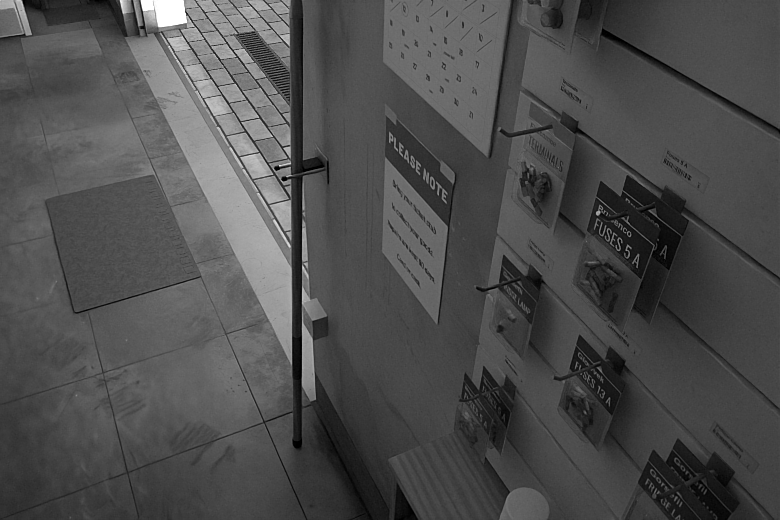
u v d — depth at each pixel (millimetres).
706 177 557
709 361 609
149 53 4038
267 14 4540
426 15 918
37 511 1882
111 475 1972
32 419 2105
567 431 853
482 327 983
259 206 2954
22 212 2869
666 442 691
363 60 1152
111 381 2224
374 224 1313
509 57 786
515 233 837
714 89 528
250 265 2670
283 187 3074
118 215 2866
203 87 3747
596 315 737
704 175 558
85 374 2242
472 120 886
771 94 487
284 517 1895
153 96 3652
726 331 582
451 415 1227
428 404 1314
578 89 665
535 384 892
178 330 2400
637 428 726
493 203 903
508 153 840
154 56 4011
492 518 1029
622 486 779
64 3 4558
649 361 681
